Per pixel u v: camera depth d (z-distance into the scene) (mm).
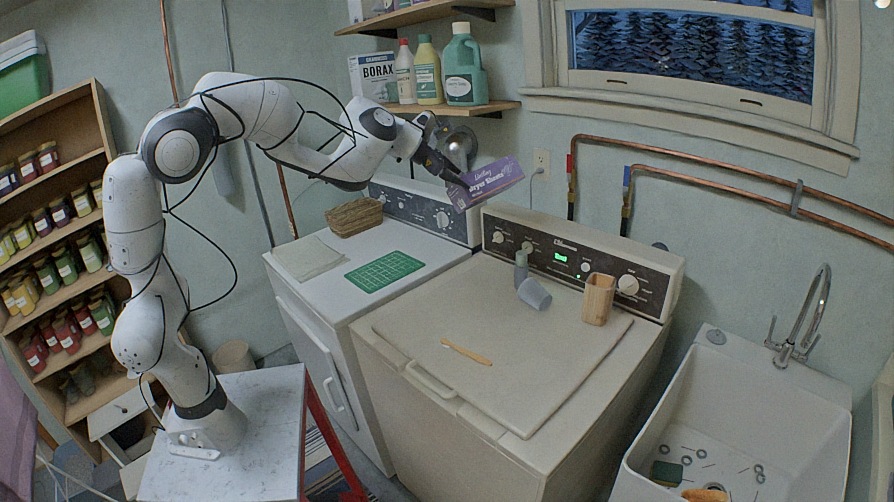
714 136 813
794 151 652
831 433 600
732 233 880
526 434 683
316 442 1725
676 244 1034
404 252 1434
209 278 1940
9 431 456
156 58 1361
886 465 355
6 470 368
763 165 743
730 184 837
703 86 832
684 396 988
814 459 635
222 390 713
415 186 1567
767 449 781
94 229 1392
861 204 545
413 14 1158
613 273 997
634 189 1078
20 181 1020
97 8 1026
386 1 1278
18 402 555
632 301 979
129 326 485
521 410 735
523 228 1189
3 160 915
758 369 782
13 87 727
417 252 1425
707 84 821
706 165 872
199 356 658
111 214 446
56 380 1284
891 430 413
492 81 1309
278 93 562
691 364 941
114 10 1097
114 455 1192
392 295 1209
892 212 471
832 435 594
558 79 1177
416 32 1471
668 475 847
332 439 1072
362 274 1313
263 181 2006
